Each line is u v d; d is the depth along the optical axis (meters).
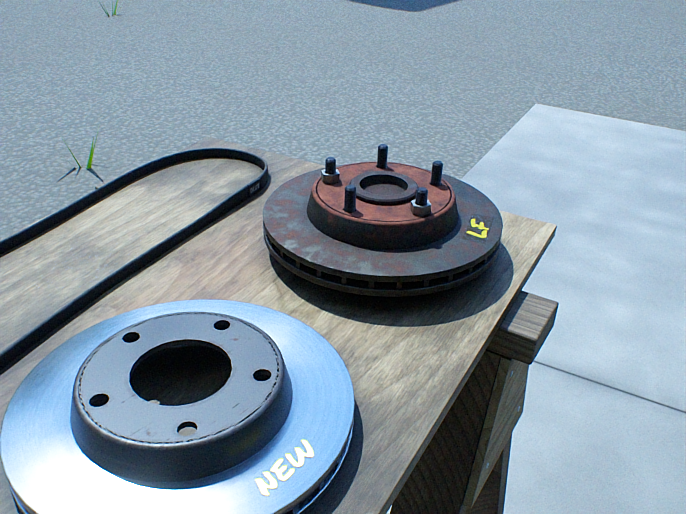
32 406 0.591
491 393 0.813
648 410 1.698
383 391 0.658
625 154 3.088
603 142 3.205
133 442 0.519
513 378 0.842
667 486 1.499
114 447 0.523
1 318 0.741
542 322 0.788
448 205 0.817
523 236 0.922
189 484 0.524
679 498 1.472
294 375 0.632
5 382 0.656
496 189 2.748
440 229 0.804
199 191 1.013
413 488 0.890
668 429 1.645
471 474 0.847
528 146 3.141
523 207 2.619
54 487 0.519
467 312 0.771
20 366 0.676
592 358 1.864
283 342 0.673
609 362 1.851
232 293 0.791
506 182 2.806
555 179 2.843
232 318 0.654
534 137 3.238
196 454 0.522
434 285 0.759
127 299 0.776
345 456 0.578
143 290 0.792
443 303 0.785
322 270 0.757
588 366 1.835
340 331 0.736
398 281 0.743
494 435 0.845
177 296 0.784
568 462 1.550
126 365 0.593
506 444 1.039
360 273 0.741
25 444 0.554
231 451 0.535
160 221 0.933
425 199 0.787
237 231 0.914
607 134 3.294
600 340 1.932
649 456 1.571
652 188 2.791
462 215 0.861
